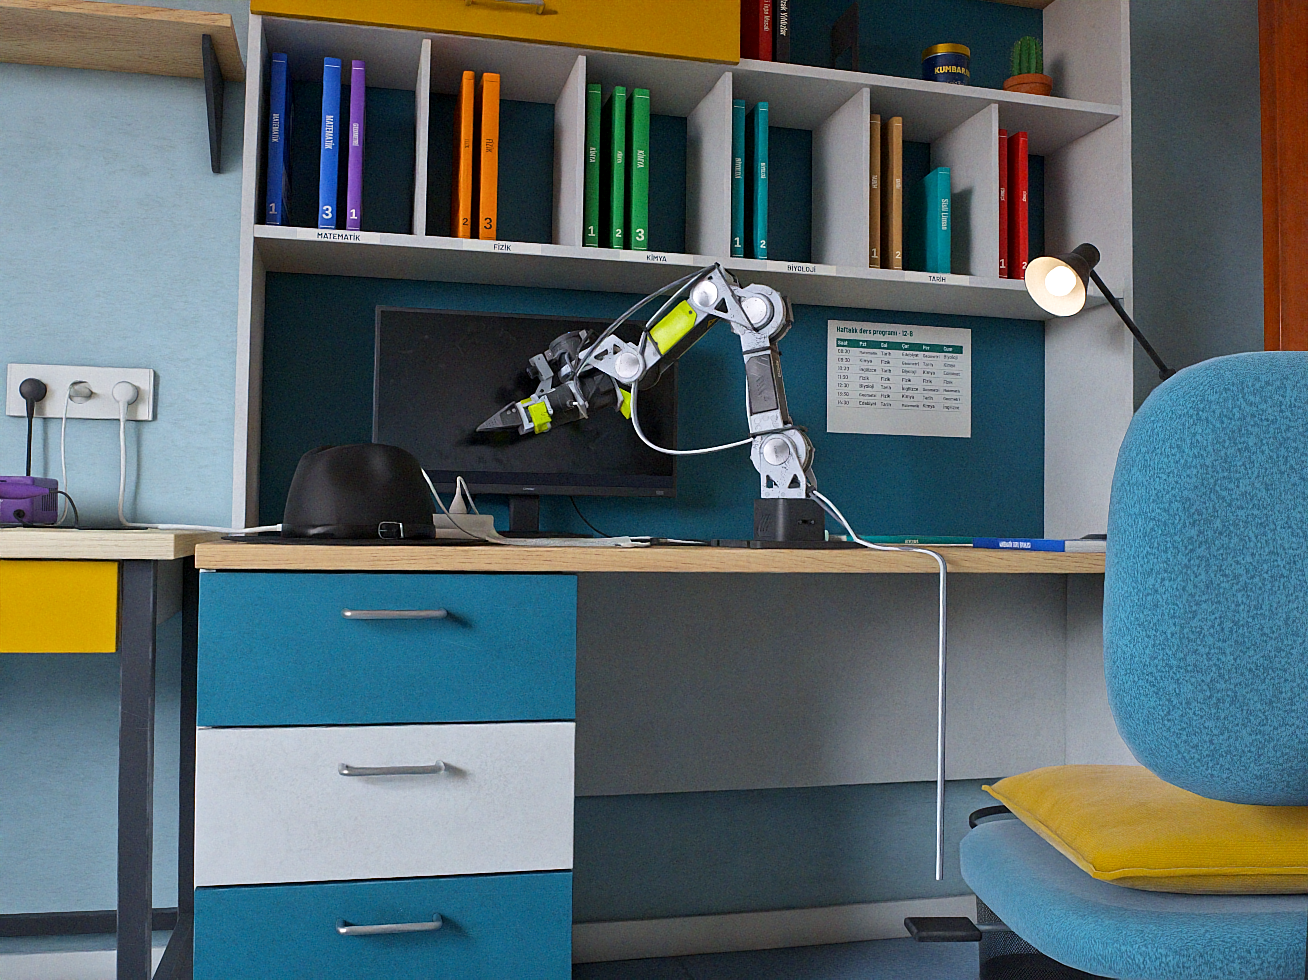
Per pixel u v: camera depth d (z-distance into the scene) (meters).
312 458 1.450
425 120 1.803
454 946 1.378
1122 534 0.993
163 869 1.923
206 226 1.967
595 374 1.737
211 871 1.315
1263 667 0.987
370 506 1.437
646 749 2.014
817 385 2.196
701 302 1.653
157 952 1.904
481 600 1.397
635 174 1.901
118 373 1.916
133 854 1.367
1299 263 2.194
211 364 1.964
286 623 1.343
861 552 1.506
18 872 1.869
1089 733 2.138
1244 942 1.036
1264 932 1.042
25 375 1.881
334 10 1.736
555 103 2.080
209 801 1.317
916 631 2.142
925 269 2.085
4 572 1.335
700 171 2.054
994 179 2.038
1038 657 2.201
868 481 2.215
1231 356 1.000
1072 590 2.203
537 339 1.944
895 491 2.228
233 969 1.318
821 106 2.078
